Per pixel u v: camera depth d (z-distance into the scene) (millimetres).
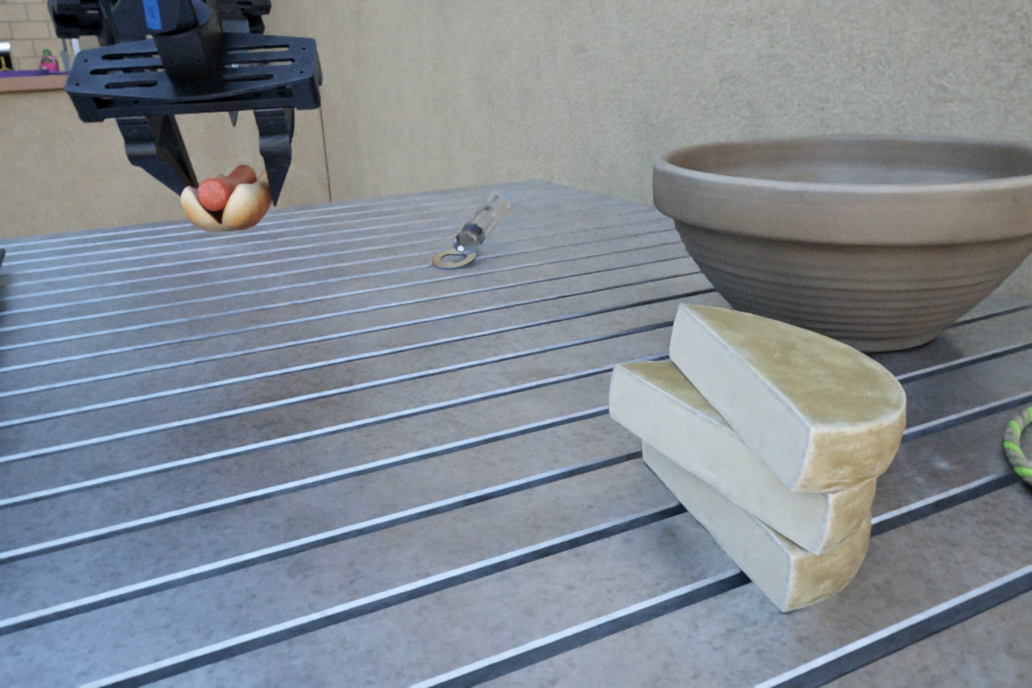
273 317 725
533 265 870
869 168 729
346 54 2598
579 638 327
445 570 365
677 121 1228
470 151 1901
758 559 343
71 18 601
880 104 915
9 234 2653
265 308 760
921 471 431
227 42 545
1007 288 823
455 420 511
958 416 493
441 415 519
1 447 499
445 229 1049
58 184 2674
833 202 494
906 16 868
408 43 2119
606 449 467
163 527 407
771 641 314
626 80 1322
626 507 408
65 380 600
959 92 831
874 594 338
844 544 332
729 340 369
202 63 516
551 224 1064
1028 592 336
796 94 1018
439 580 361
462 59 1850
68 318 745
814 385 331
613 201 1189
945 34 833
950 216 484
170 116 577
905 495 409
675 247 913
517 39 1612
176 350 653
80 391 579
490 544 382
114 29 481
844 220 495
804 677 302
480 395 548
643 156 1318
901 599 334
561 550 387
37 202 2662
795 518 324
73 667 315
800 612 329
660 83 1247
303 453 476
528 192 1296
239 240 1033
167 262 936
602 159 1424
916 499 405
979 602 340
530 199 1236
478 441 488
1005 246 519
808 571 324
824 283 536
